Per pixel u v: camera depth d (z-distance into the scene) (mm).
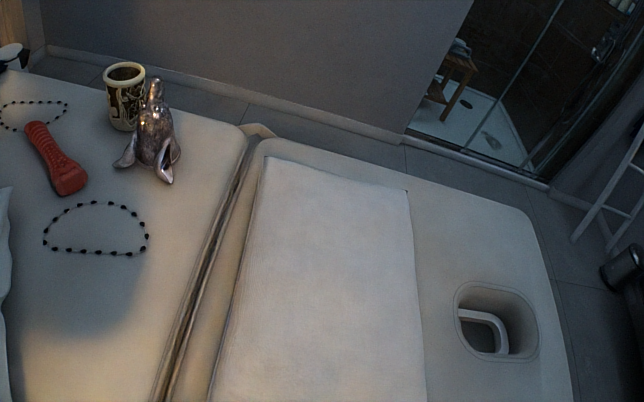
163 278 468
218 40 1566
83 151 564
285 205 523
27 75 662
